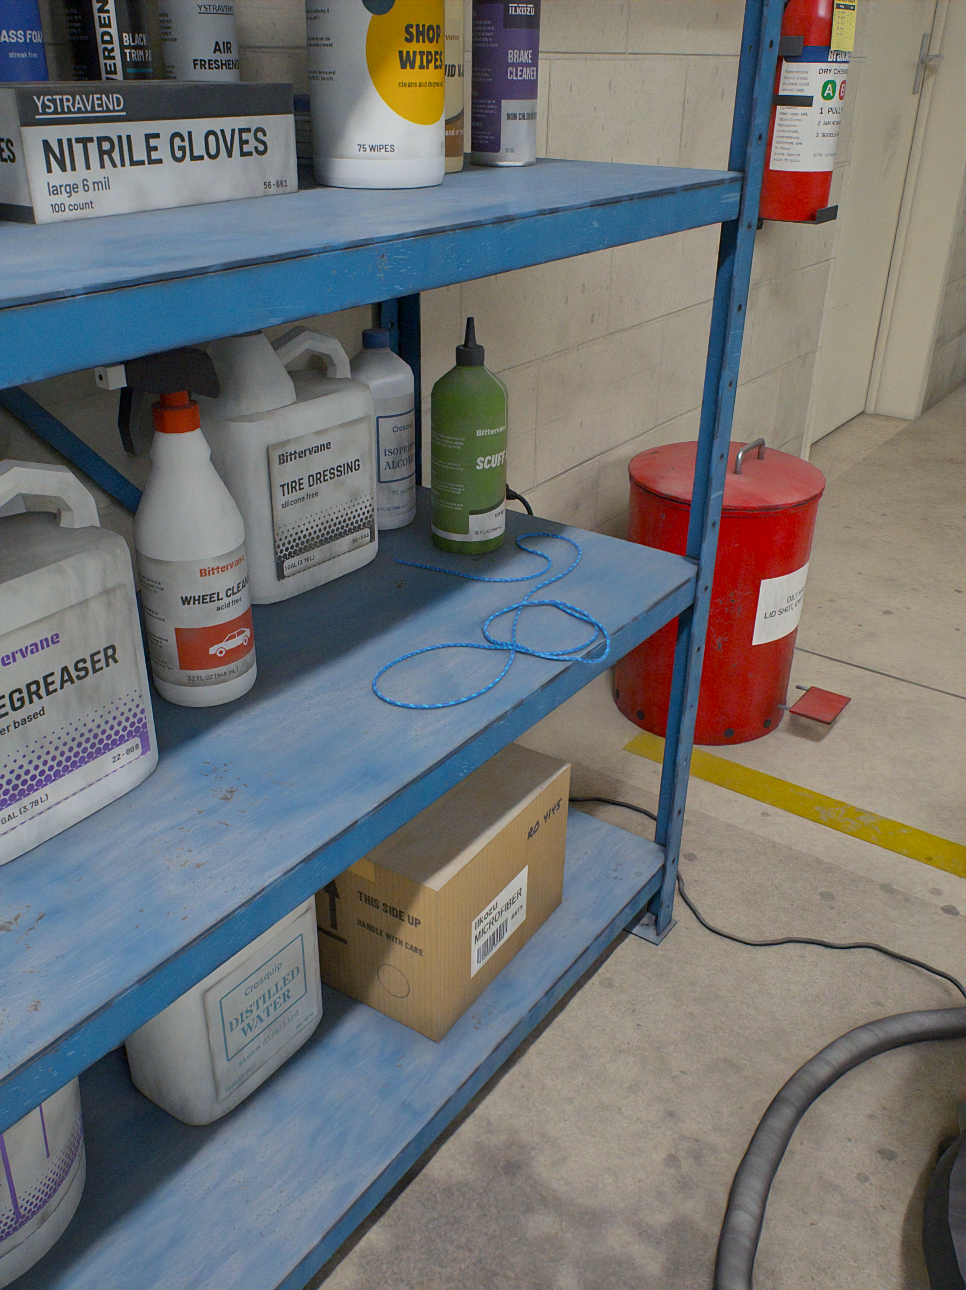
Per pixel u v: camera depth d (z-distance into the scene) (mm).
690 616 1285
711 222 1009
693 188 964
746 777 1786
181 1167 1016
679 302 2004
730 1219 1077
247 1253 944
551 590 1173
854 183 2984
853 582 2459
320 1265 970
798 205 2058
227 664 944
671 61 1747
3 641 711
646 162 1773
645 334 1934
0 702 722
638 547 1279
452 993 1142
